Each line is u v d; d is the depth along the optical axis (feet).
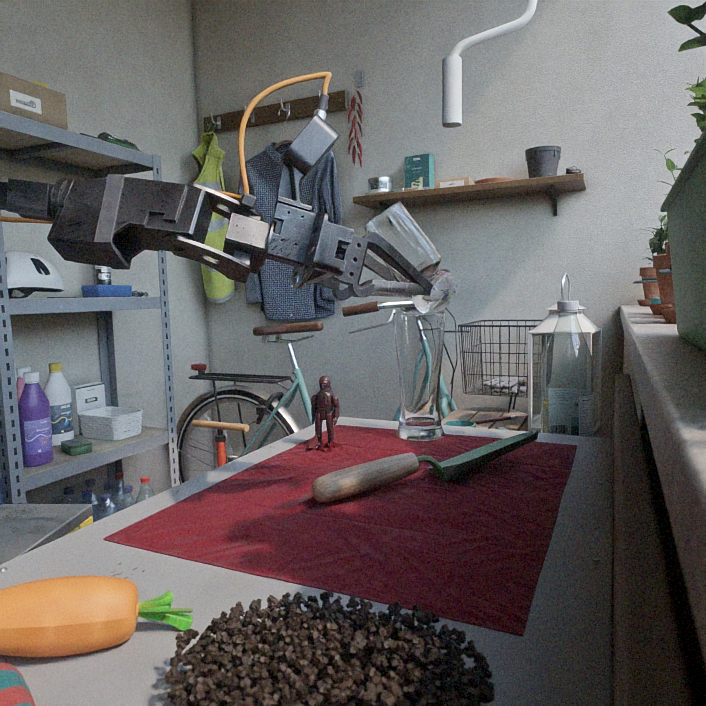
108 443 6.068
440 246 7.061
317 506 1.758
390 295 1.750
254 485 1.968
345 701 0.831
